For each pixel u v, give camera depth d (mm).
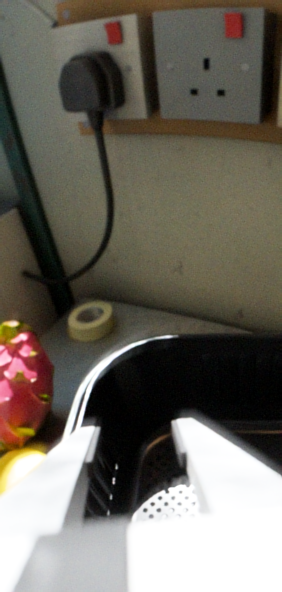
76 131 285
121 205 356
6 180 348
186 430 128
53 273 461
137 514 322
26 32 193
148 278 438
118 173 322
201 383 317
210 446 113
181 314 475
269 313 432
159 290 450
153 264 418
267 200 314
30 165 331
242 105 214
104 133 279
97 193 348
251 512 77
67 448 111
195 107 222
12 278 413
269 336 278
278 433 362
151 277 436
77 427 237
